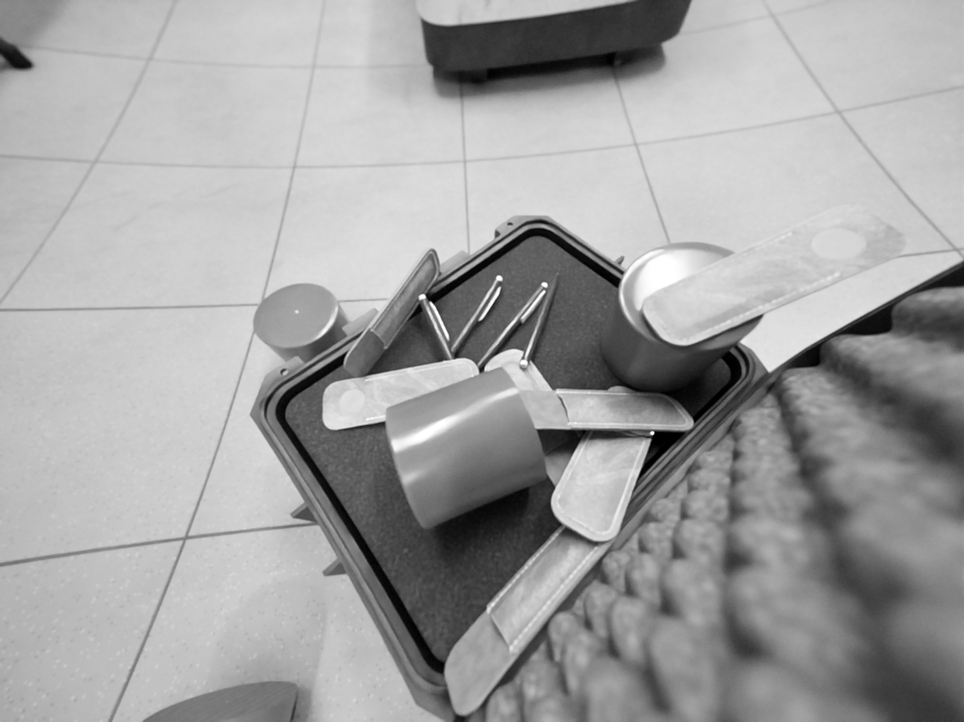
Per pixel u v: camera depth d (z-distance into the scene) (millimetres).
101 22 959
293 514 321
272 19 987
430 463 249
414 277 383
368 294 599
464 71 881
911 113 718
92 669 398
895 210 625
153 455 489
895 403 180
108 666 397
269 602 409
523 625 256
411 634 283
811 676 103
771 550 142
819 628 110
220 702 338
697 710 121
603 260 438
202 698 354
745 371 367
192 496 463
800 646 108
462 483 254
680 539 194
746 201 655
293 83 873
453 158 749
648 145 737
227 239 661
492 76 868
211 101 842
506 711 223
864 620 108
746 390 358
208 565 428
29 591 431
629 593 212
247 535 440
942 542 99
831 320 542
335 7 1011
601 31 767
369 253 640
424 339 410
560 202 680
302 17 992
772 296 275
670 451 330
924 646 76
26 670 402
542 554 300
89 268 634
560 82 845
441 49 770
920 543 99
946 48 784
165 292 610
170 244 657
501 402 264
